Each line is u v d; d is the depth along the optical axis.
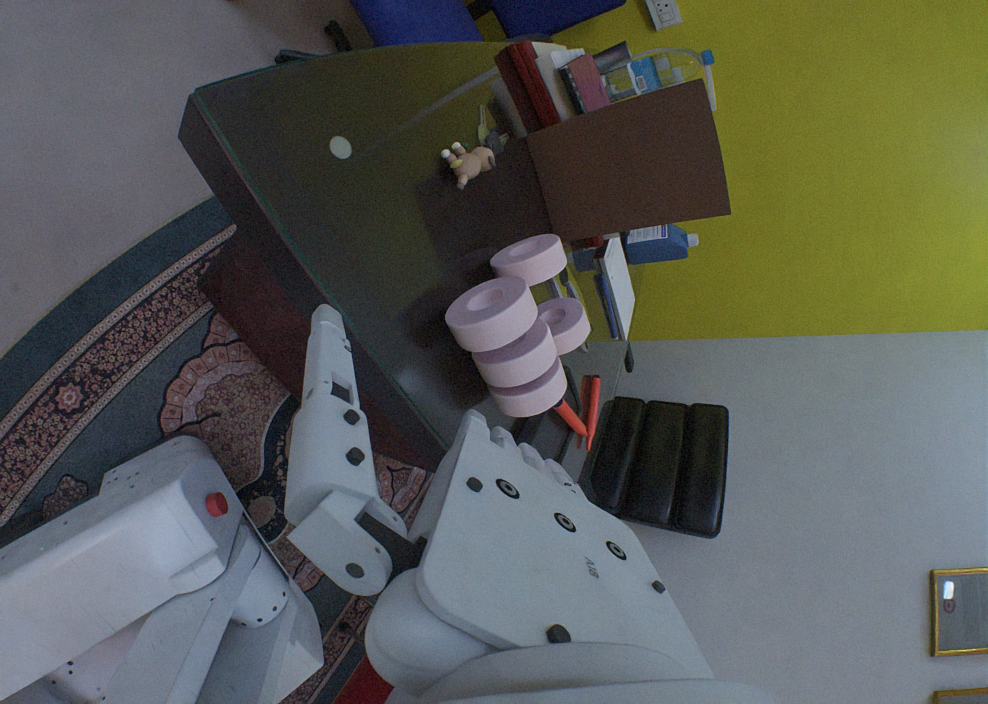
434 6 0.673
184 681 0.225
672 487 0.902
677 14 0.670
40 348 0.424
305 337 0.519
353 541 0.055
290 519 0.062
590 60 0.460
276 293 0.463
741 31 0.623
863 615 0.395
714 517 0.772
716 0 0.599
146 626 0.287
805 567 0.591
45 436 0.419
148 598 0.314
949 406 0.522
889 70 0.404
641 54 0.739
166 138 0.612
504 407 0.285
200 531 0.395
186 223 0.671
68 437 0.458
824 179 0.748
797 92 0.642
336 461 0.066
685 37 0.728
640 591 0.073
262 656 0.382
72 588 0.235
